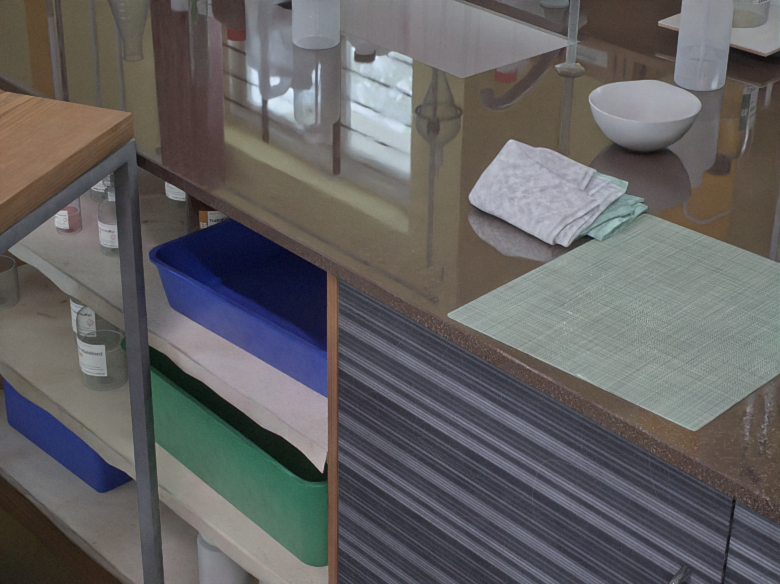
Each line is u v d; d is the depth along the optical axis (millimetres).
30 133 1933
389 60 2426
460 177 2042
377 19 2845
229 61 2412
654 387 1590
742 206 1976
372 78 2356
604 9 2661
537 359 1638
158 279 2399
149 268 2431
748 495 1444
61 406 2581
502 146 2135
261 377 2152
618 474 1588
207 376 2169
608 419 1556
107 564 2622
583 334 1683
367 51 2460
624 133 2074
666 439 1509
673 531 1552
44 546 2804
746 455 1487
